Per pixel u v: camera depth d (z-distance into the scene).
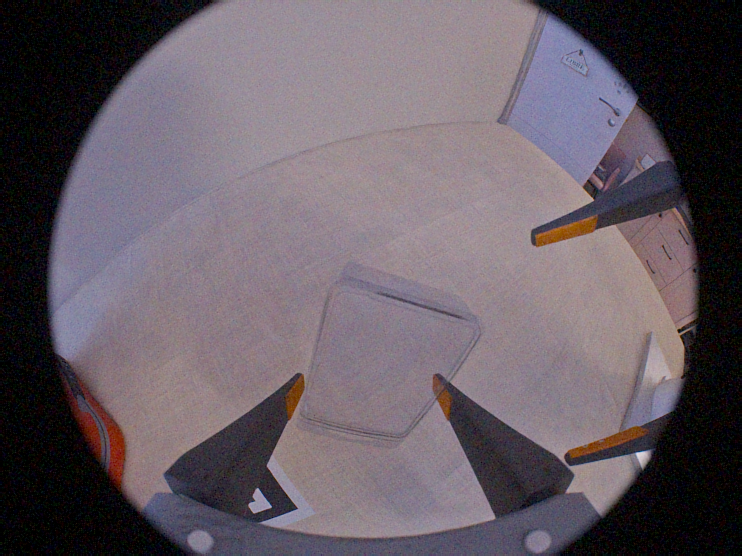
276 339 0.240
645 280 0.376
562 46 0.592
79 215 0.159
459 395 0.111
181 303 0.242
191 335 0.227
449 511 0.165
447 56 0.340
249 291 0.261
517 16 0.252
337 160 0.390
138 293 0.237
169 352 0.212
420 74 0.364
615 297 0.323
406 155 0.418
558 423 0.213
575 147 0.983
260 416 0.086
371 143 0.428
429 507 0.169
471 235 0.335
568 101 0.829
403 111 0.437
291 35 0.196
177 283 0.254
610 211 0.073
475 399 0.228
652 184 0.054
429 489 0.179
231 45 0.163
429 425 0.213
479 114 0.555
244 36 0.162
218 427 0.186
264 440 0.078
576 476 0.172
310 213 0.324
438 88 0.416
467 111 0.524
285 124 0.330
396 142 0.440
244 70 0.209
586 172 1.007
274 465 0.178
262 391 0.213
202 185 0.318
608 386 0.236
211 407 0.195
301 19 0.178
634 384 0.236
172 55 0.122
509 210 0.379
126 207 0.230
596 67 0.520
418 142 0.451
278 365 0.228
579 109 0.800
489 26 0.279
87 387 0.151
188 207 0.317
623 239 0.438
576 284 0.321
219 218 0.309
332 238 0.307
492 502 0.052
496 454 0.061
